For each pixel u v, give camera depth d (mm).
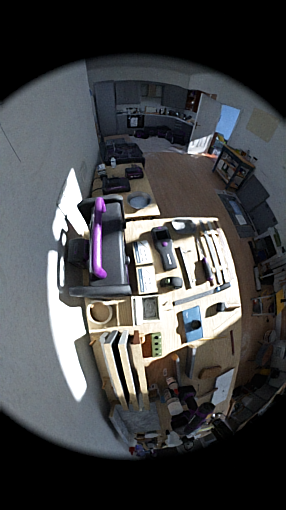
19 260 172
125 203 709
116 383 212
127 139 2662
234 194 1883
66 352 245
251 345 937
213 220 561
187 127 2126
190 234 554
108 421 173
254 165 1100
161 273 497
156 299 462
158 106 1930
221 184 1961
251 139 766
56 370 165
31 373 93
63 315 306
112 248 331
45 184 255
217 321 420
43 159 211
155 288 433
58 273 334
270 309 1091
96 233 276
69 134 318
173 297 465
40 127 131
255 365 746
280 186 725
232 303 442
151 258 468
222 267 480
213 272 479
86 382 253
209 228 544
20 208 170
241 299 1219
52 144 227
